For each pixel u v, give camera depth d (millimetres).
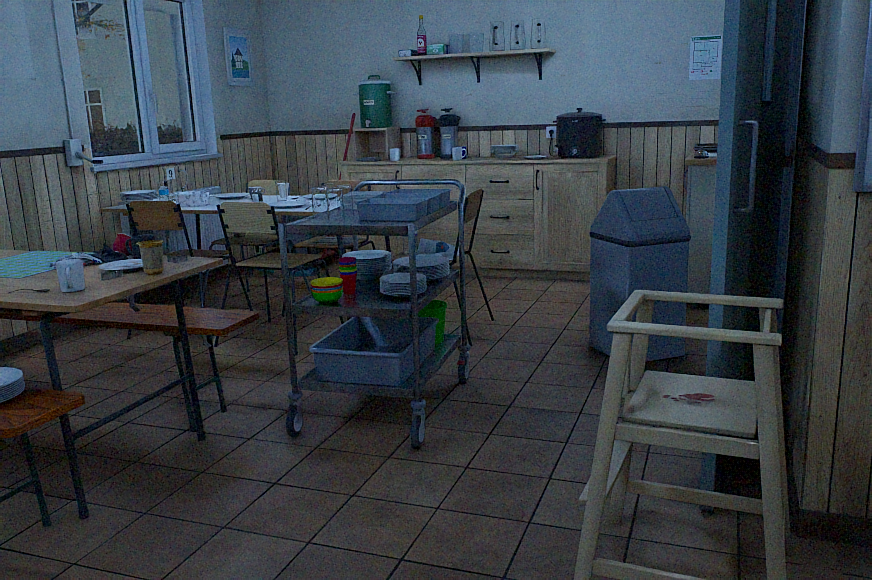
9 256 3138
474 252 5886
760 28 2329
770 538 1742
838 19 1997
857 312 2089
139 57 5339
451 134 6023
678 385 2051
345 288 3164
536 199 5626
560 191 5554
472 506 2521
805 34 2795
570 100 5818
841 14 1947
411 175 5917
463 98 6097
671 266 3742
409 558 2242
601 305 3933
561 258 5668
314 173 6703
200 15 5825
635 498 2535
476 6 5896
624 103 5690
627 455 2194
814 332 2146
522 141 6016
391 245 6114
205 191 4620
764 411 1712
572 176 5501
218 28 5994
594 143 5540
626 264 3679
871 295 2067
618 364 1832
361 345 3527
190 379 3045
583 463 2794
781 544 1734
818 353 2148
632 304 1987
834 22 2071
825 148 2119
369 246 6183
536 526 2389
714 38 5384
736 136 2190
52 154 4573
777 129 2761
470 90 6063
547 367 3827
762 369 1702
